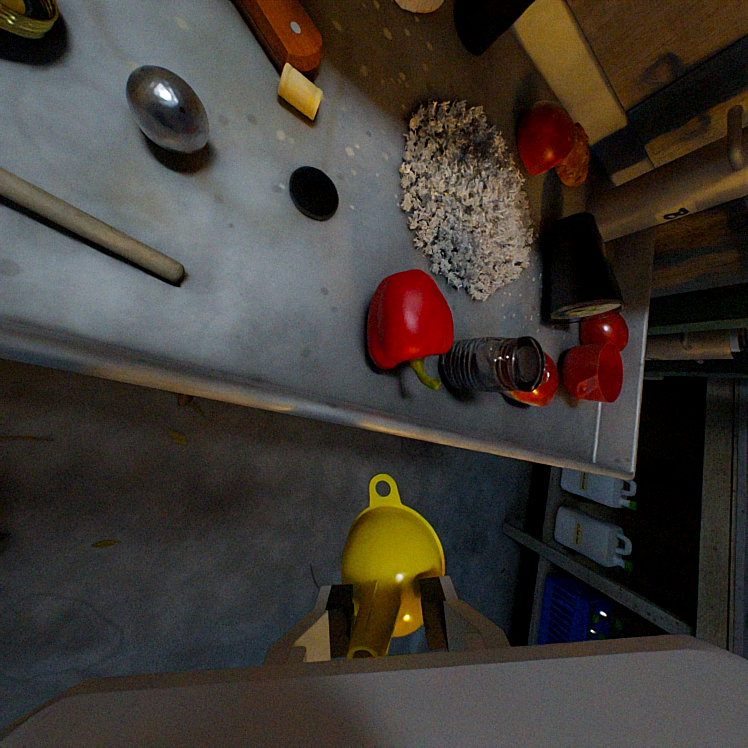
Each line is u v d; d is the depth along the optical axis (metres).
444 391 0.317
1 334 0.112
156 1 0.187
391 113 0.286
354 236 0.261
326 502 1.106
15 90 0.153
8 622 0.679
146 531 0.818
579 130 0.446
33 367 0.709
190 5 0.197
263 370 0.217
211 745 0.061
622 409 0.488
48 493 0.718
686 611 1.315
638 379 0.482
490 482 1.627
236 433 0.945
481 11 0.311
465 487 1.518
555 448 0.438
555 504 1.567
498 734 0.058
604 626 1.438
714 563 0.984
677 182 0.403
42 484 0.713
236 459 0.944
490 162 0.308
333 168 0.251
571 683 0.067
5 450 0.682
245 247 0.212
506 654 0.076
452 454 1.472
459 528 1.487
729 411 1.057
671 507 1.451
